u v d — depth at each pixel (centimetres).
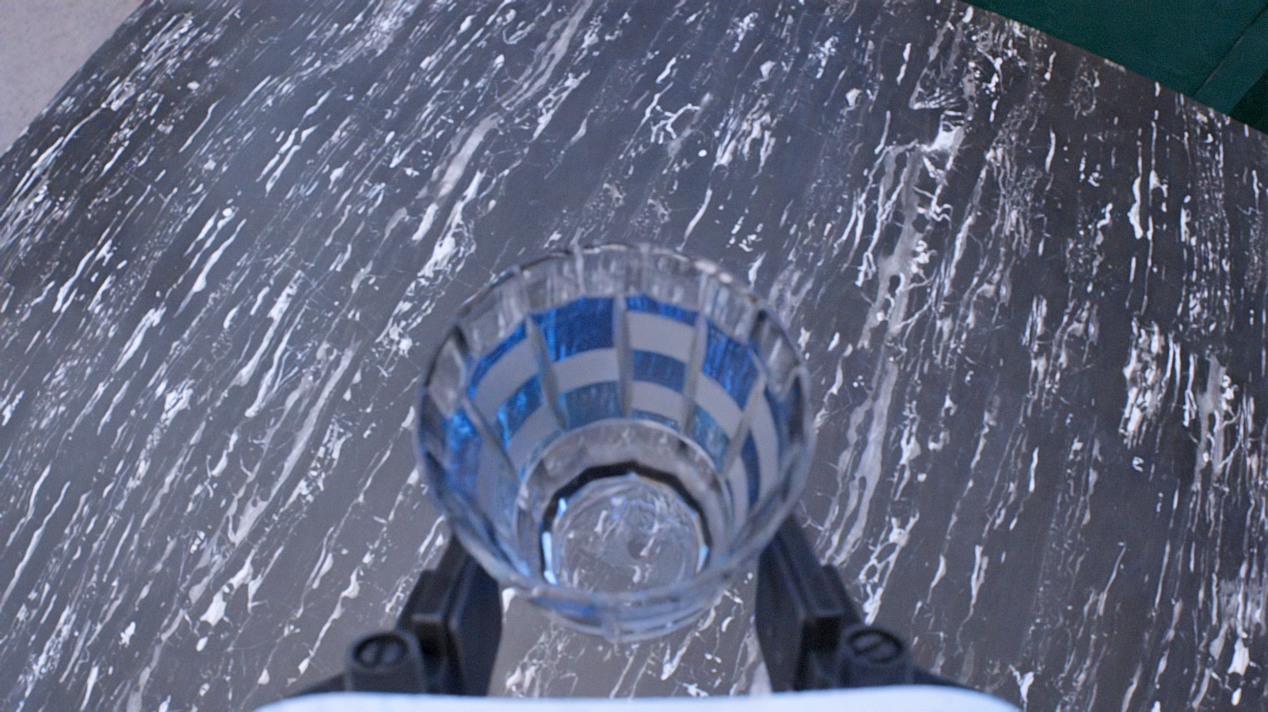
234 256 53.6
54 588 42.6
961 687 10.0
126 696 39.4
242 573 43.0
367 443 46.5
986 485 43.2
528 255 51.9
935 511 42.7
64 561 43.4
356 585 42.6
